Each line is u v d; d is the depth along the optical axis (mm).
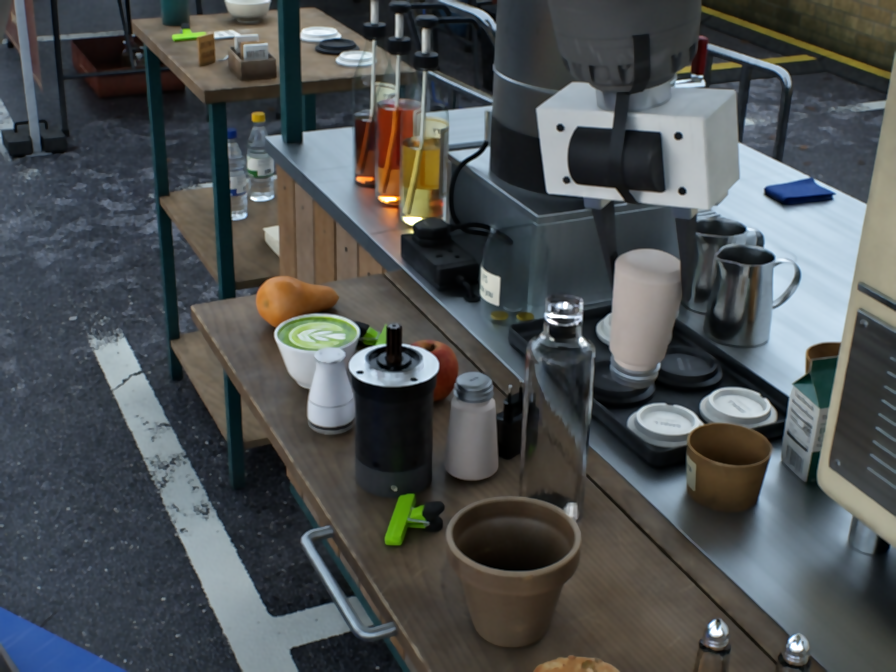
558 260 1690
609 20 845
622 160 897
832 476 1196
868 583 1183
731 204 2080
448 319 1662
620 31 848
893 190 1063
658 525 1257
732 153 919
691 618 1130
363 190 2088
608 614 1133
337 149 2273
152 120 3068
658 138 890
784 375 1549
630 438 1376
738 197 2111
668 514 1274
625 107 893
